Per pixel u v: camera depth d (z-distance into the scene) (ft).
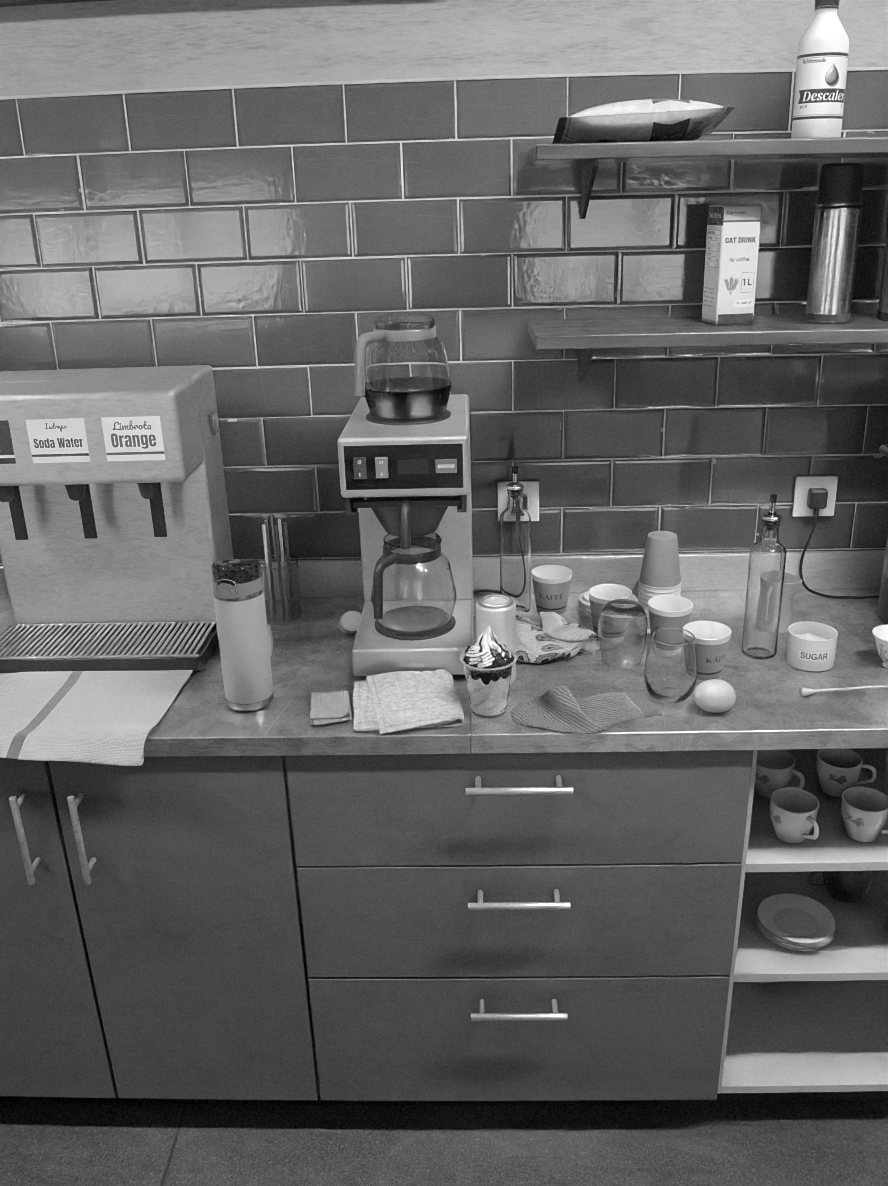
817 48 5.228
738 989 6.855
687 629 5.609
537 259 6.146
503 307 6.265
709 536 6.770
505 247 6.125
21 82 5.859
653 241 6.088
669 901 5.529
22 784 5.362
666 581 6.272
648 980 5.738
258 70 5.808
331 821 5.393
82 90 5.868
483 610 5.396
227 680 5.359
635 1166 6.037
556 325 5.960
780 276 6.142
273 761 5.265
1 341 6.412
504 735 5.126
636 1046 5.924
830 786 6.067
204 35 5.746
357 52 5.760
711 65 5.735
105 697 5.610
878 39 5.658
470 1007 5.845
